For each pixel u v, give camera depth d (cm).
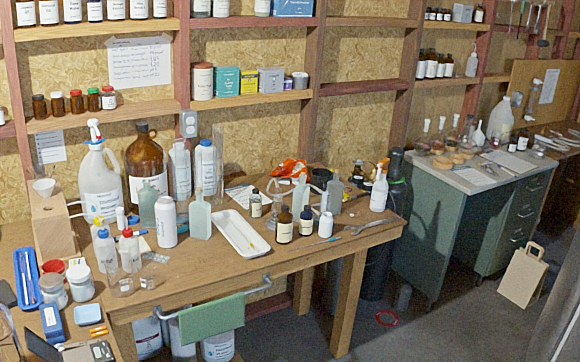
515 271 270.5
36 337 98.6
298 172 199.5
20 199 163.3
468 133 282.0
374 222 174.8
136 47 164.2
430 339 240.5
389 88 229.3
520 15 253.6
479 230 273.6
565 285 188.6
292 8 182.8
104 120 160.8
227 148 204.5
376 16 217.0
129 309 126.8
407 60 233.6
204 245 154.5
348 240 163.8
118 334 147.4
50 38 138.9
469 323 252.9
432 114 269.3
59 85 154.8
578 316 178.3
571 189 371.0
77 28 142.3
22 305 116.5
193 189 189.8
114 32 149.6
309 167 217.6
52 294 116.8
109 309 122.4
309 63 203.2
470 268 302.2
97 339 111.5
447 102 272.3
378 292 263.7
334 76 219.1
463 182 223.4
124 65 164.7
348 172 251.5
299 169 203.9
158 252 148.7
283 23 182.8
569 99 338.7
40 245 133.2
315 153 233.2
